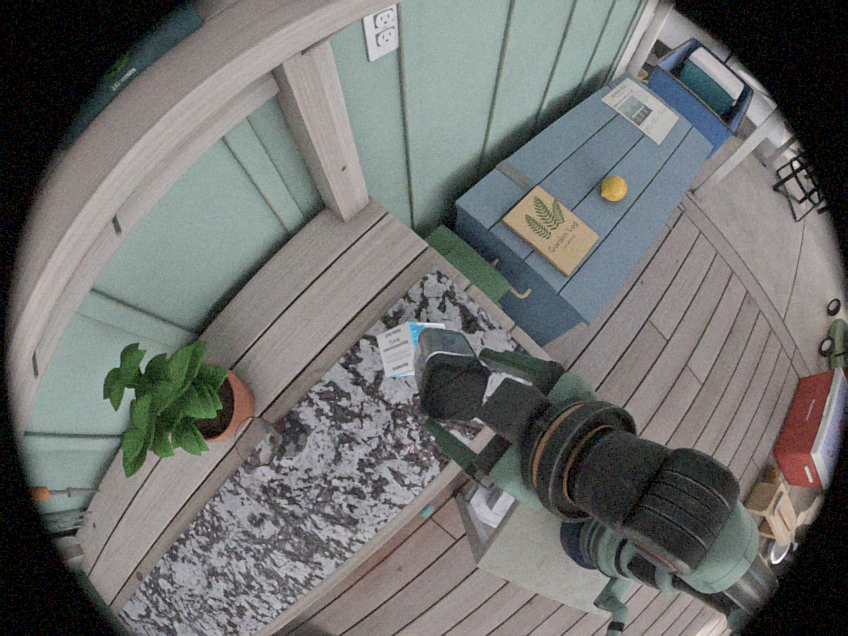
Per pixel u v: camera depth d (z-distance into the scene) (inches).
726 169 51.47
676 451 5.57
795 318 60.11
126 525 22.06
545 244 38.41
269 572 21.84
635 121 42.54
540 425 7.81
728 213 64.16
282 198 22.64
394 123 25.86
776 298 60.85
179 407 14.95
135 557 21.56
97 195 5.05
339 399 23.93
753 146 41.31
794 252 63.28
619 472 6.14
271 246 26.48
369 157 27.31
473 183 48.93
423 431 23.61
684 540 4.40
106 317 15.79
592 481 6.56
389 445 23.46
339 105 15.99
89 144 5.29
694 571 4.65
